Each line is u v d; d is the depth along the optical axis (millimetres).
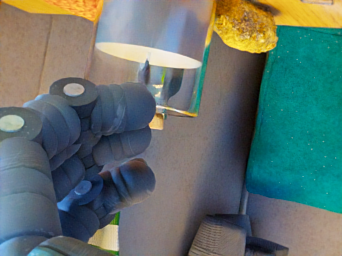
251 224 1206
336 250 1114
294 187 1051
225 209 1153
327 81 1034
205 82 1002
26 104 137
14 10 608
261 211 1198
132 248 875
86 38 714
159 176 913
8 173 116
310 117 1044
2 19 595
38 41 644
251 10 407
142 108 146
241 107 1149
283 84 1049
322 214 1135
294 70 1047
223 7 405
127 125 148
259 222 1198
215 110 1051
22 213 108
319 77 1040
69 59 692
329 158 1027
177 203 977
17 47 619
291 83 1047
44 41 652
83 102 140
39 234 106
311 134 1043
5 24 600
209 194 1080
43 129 132
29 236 105
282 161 1053
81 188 189
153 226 919
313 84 1042
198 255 923
